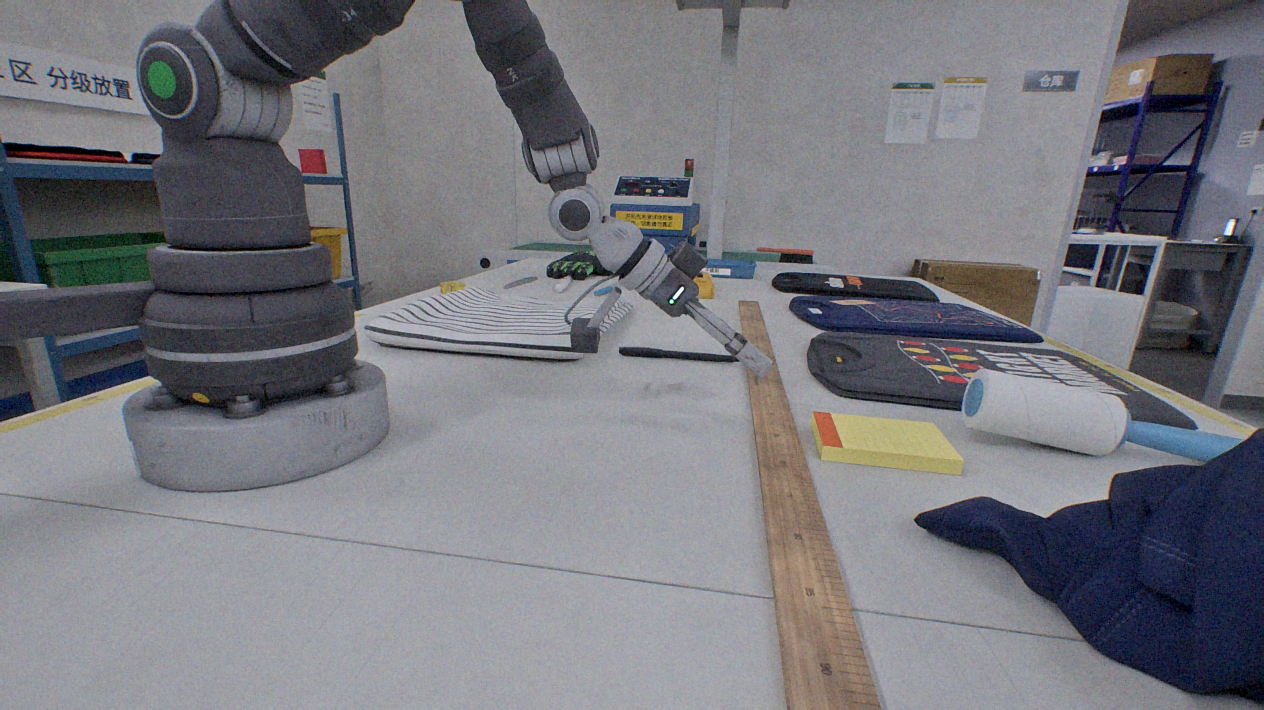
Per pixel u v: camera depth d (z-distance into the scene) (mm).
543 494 389
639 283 459
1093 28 2819
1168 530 257
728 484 410
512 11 353
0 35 1673
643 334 835
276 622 269
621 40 3184
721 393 598
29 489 374
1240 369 3131
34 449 429
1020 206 3087
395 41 3388
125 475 396
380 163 3522
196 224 367
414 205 3651
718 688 240
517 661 251
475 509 368
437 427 491
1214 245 4139
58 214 1853
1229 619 226
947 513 341
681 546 336
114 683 234
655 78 3210
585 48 3226
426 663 248
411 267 3773
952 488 415
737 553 332
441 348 693
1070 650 267
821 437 464
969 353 715
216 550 319
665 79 3203
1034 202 3071
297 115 2827
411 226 3693
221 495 375
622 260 453
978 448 484
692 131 3255
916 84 3008
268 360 382
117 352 2068
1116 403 457
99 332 1628
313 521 349
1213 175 4503
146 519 346
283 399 408
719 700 235
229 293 377
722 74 1443
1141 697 243
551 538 340
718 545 339
